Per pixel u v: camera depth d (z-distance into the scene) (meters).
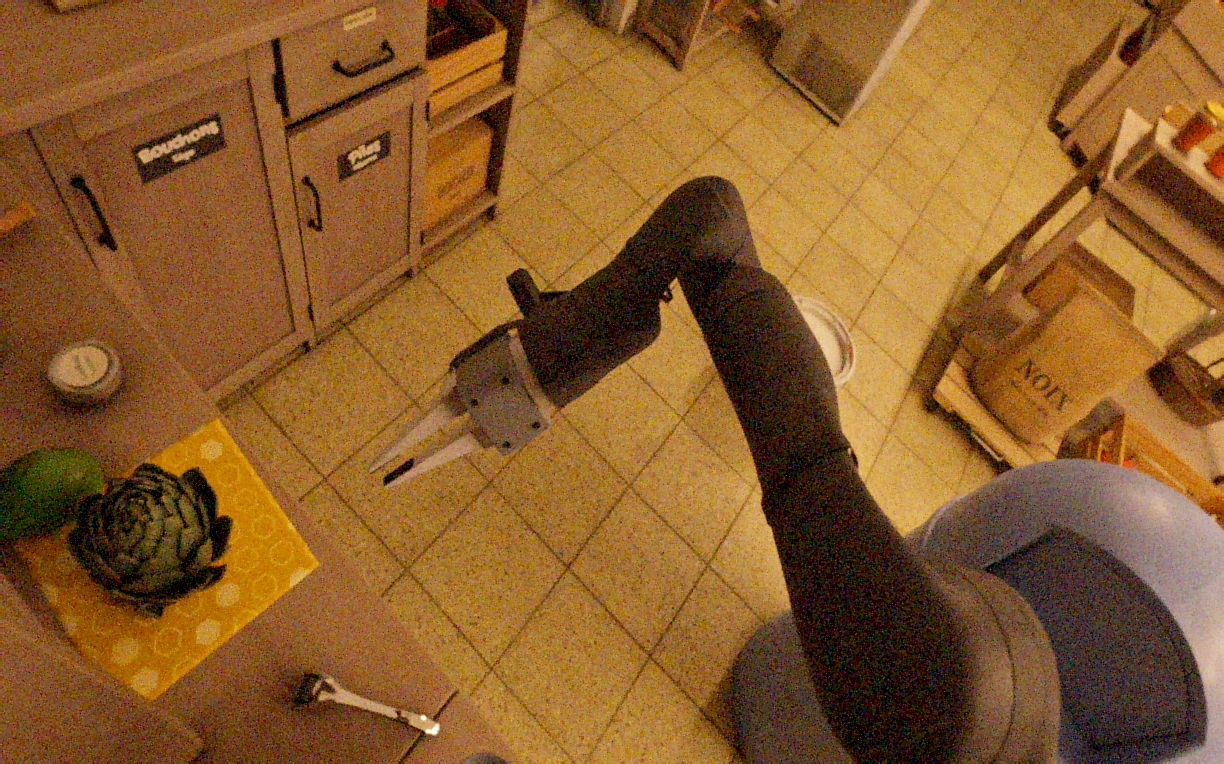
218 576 0.622
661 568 1.772
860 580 0.298
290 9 1.063
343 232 1.545
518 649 1.556
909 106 3.510
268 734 0.598
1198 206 2.063
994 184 3.395
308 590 0.665
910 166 3.212
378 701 0.638
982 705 0.257
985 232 3.138
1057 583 0.933
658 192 2.517
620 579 1.720
